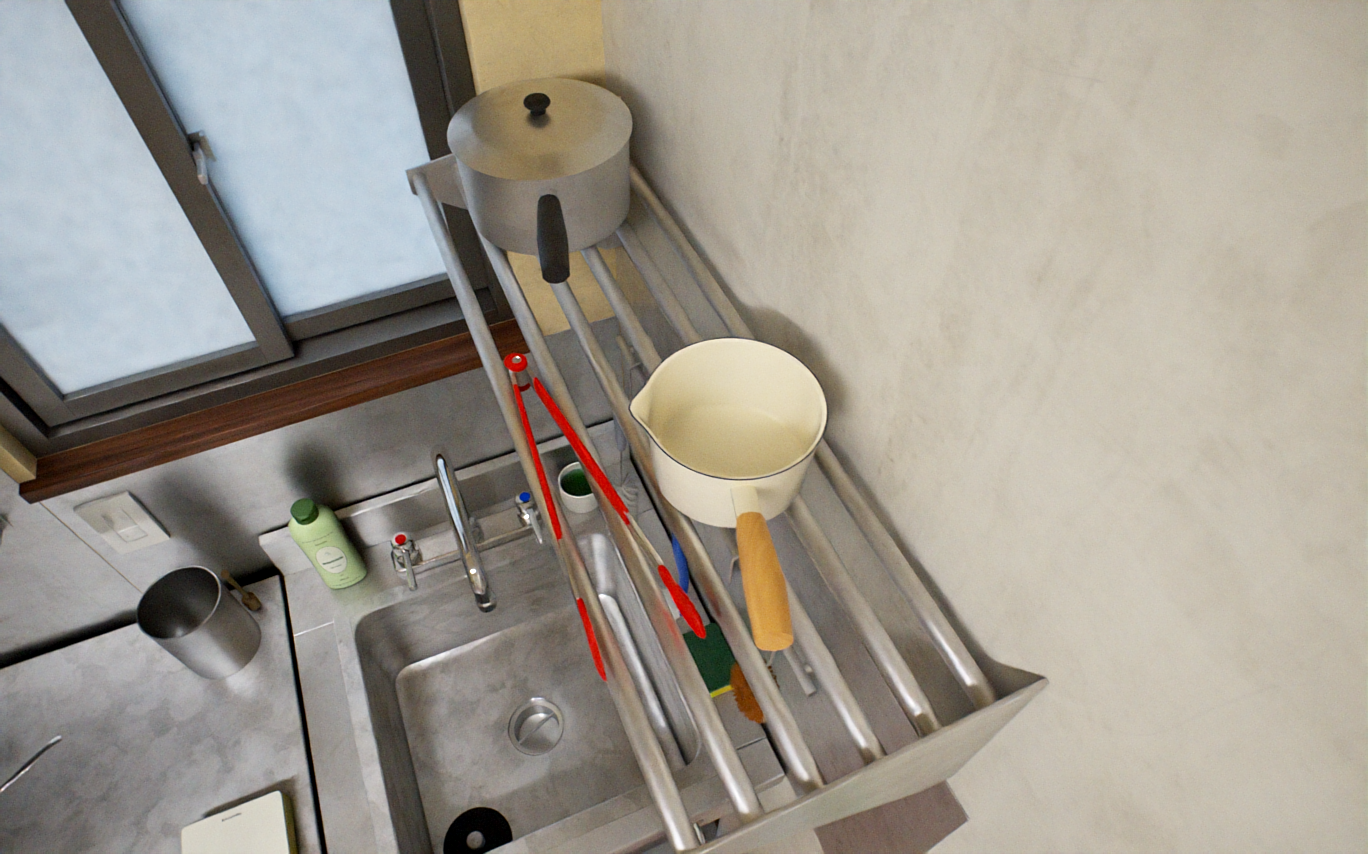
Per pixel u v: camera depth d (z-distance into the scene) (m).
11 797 1.102
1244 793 0.362
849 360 0.583
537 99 0.708
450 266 0.751
